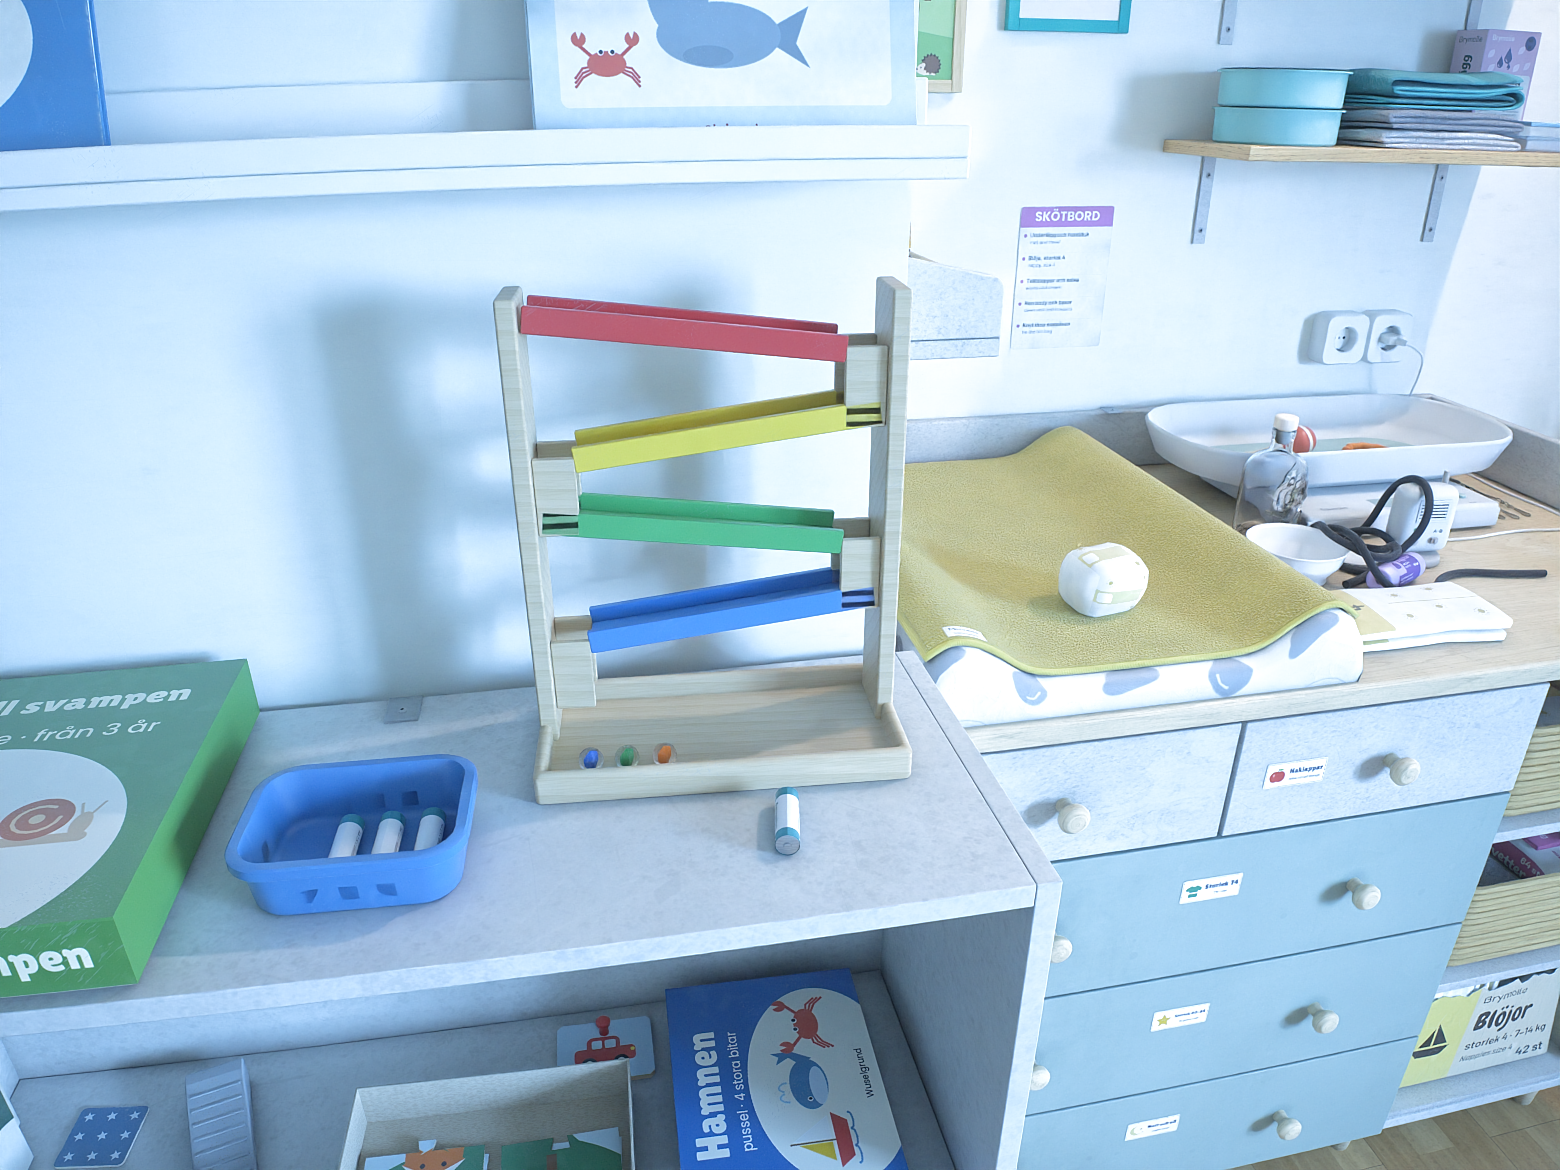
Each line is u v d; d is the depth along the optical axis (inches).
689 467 29.86
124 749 24.78
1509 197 65.37
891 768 26.67
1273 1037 51.96
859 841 24.65
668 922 22.25
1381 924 49.87
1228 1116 54.12
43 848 21.40
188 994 20.32
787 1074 31.97
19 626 28.14
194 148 21.04
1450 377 70.19
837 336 24.46
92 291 25.08
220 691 27.26
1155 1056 50.74
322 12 23.58
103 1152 30.87
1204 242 62.94
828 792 26.40
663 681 29.90
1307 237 64.02
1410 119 53.72
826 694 30.09
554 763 27.05
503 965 21.40
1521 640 45.76
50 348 25.42
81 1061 33.48
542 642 26.68
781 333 24.28
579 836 24.86
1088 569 43.77
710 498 30.36
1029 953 24.09
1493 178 64.61
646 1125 32.23
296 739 28.62
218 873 23.59
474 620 30.59
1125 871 44.93
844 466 30.71
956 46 55.23
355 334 26.69
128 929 20.19
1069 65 57.21
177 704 26.66
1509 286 68.09
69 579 27.87
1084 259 61.98
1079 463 59.33
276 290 25.89
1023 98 57.52
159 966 20.96
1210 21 57.52
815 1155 29.42
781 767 26.27
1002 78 56.87
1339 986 51.27
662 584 31.21
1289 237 63.80
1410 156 53.89
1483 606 46.15
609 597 31.07
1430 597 47.01
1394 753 45.01
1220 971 48.96
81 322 25.31
